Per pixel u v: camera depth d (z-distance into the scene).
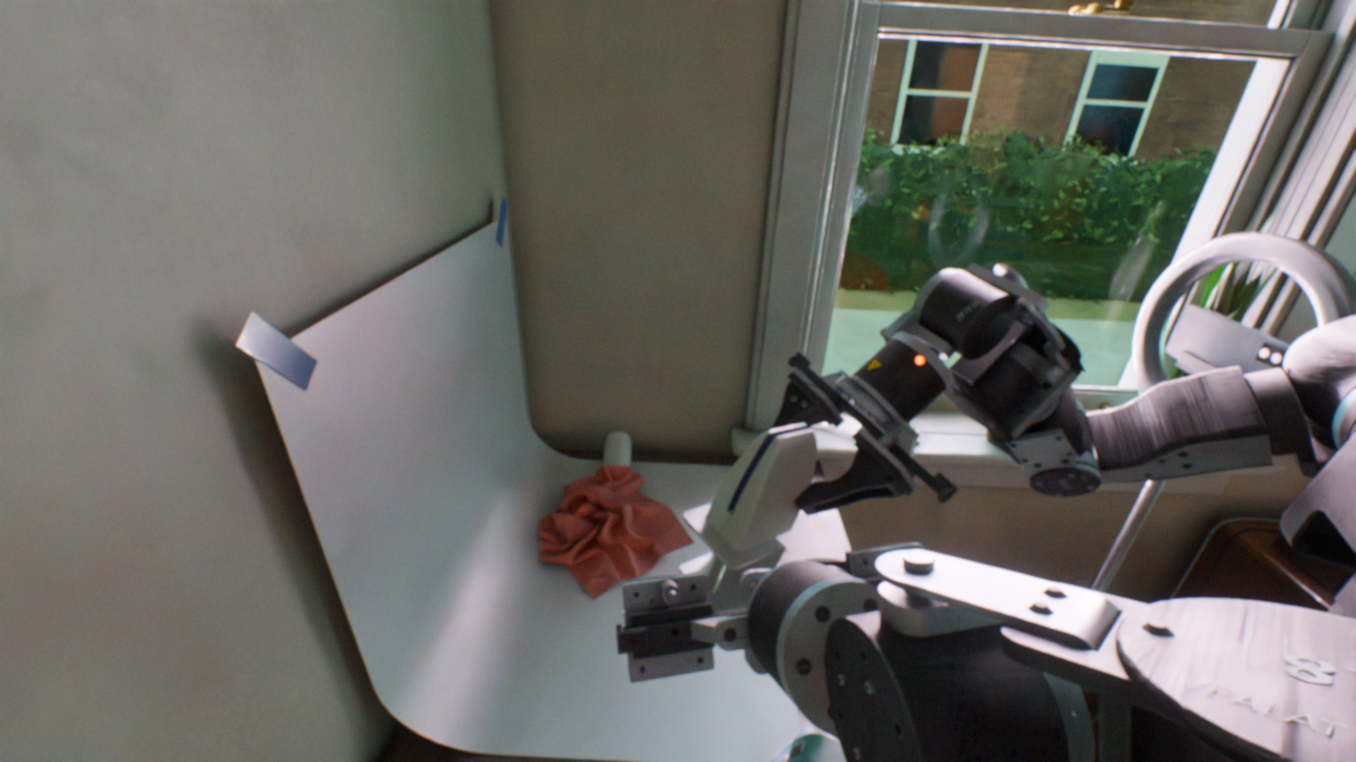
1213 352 0.647
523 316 0.936
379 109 0.489
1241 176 0.893
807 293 0.886
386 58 0.495
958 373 0.440
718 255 0.881
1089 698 1.338
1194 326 0.674
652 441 1.047
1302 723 0.084
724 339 0.947
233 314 0.339
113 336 0.266
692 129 0.797
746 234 0.865
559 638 0.648
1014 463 0.963
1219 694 0.092
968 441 0.998
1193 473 0.452
